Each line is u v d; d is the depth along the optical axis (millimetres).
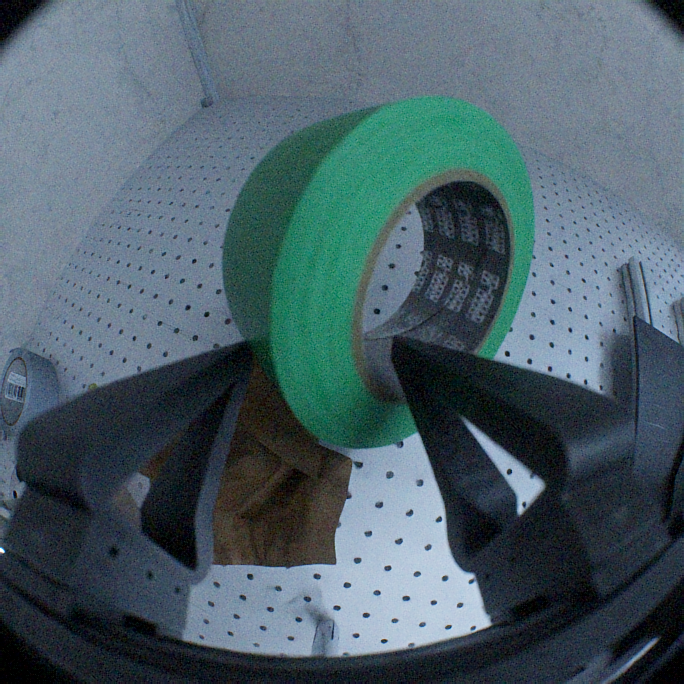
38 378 202
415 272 274
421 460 213
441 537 190
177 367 64
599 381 228
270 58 341
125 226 311
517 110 312
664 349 200
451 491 63
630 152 254
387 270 272
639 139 223
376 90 371
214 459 68
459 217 114
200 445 68
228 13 248
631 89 165
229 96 431
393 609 168
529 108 298
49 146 186
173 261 284
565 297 262
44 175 202
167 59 280
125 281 278
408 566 183
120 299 270
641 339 205
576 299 261
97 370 241
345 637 158
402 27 250
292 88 400
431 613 164
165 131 379
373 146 53
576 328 249
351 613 168
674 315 254
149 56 245
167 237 297
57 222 256
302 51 322
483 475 64
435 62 292
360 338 76
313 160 53
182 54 299
